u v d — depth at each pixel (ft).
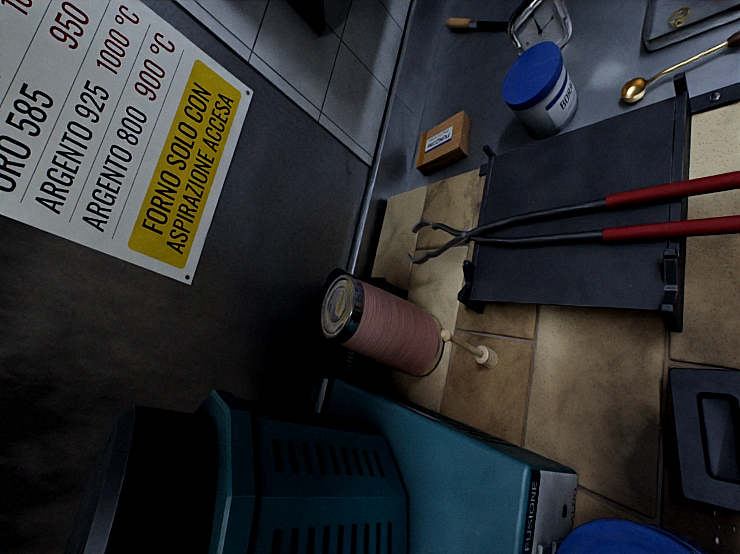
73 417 1.346
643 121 1.061
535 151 1.342
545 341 1.219
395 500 0.952
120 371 1.445
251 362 1.819
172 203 1.565
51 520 1.304
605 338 1.077
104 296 1.409
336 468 0.883
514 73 1.622
